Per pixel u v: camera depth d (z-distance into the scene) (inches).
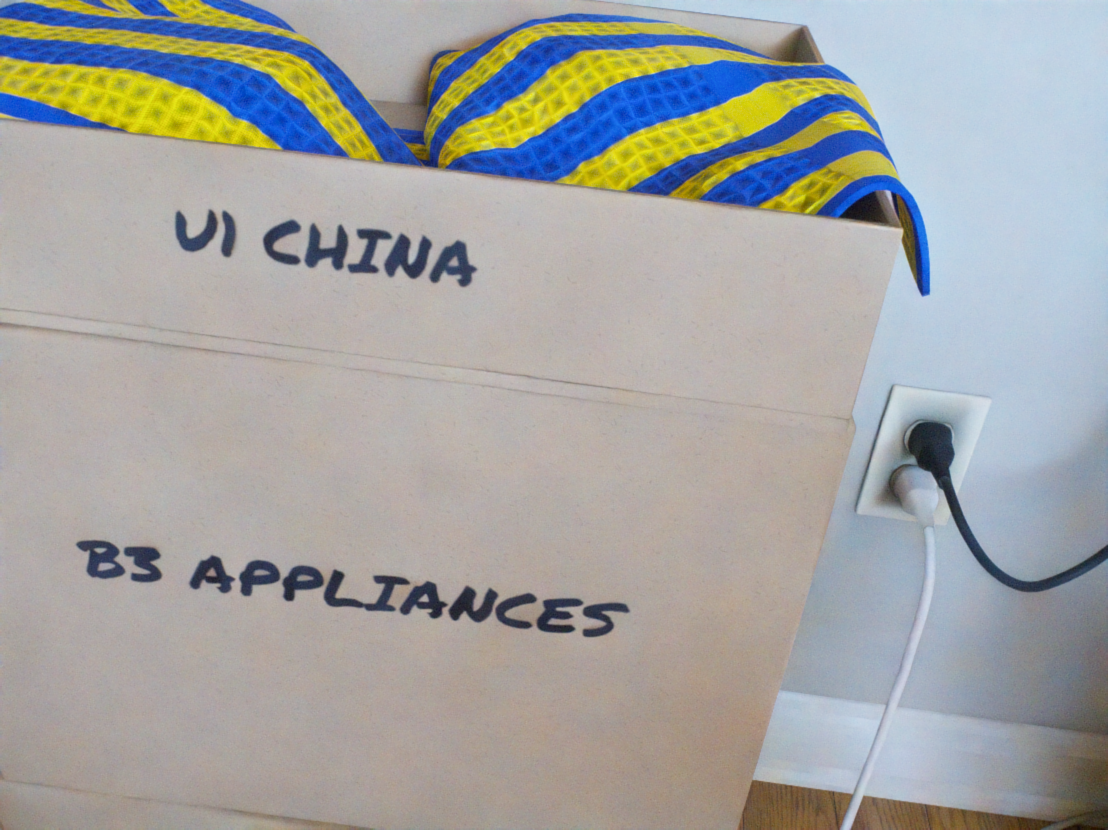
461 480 15.04
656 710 17.31
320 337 13.95
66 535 16.23
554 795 18.71
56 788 19.87
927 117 24.62
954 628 32.94
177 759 19.01
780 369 13.43
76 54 14.92
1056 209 25.43
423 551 15.82
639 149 16.91
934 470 27.55
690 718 17.35
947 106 24.43
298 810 19.54
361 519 15.58
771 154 15.19
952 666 33.81
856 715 35.11
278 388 14.43
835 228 12.33
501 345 13.70
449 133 17.76
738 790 18.25
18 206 13.39
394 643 16.94
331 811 19.48
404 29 23.02
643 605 16.07
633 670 16.85
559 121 17.29
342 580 16.25
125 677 17.91
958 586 32.02
